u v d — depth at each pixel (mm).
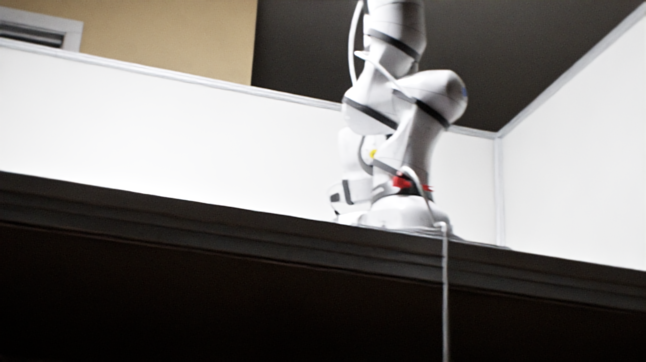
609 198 2595
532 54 4400
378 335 2137
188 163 2939
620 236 2516
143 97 2973
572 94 2880
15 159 2780
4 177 1423
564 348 2159
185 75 3021
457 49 4388
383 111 1843
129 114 2938
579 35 4236
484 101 4841
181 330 2185
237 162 2990
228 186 2952
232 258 1532
